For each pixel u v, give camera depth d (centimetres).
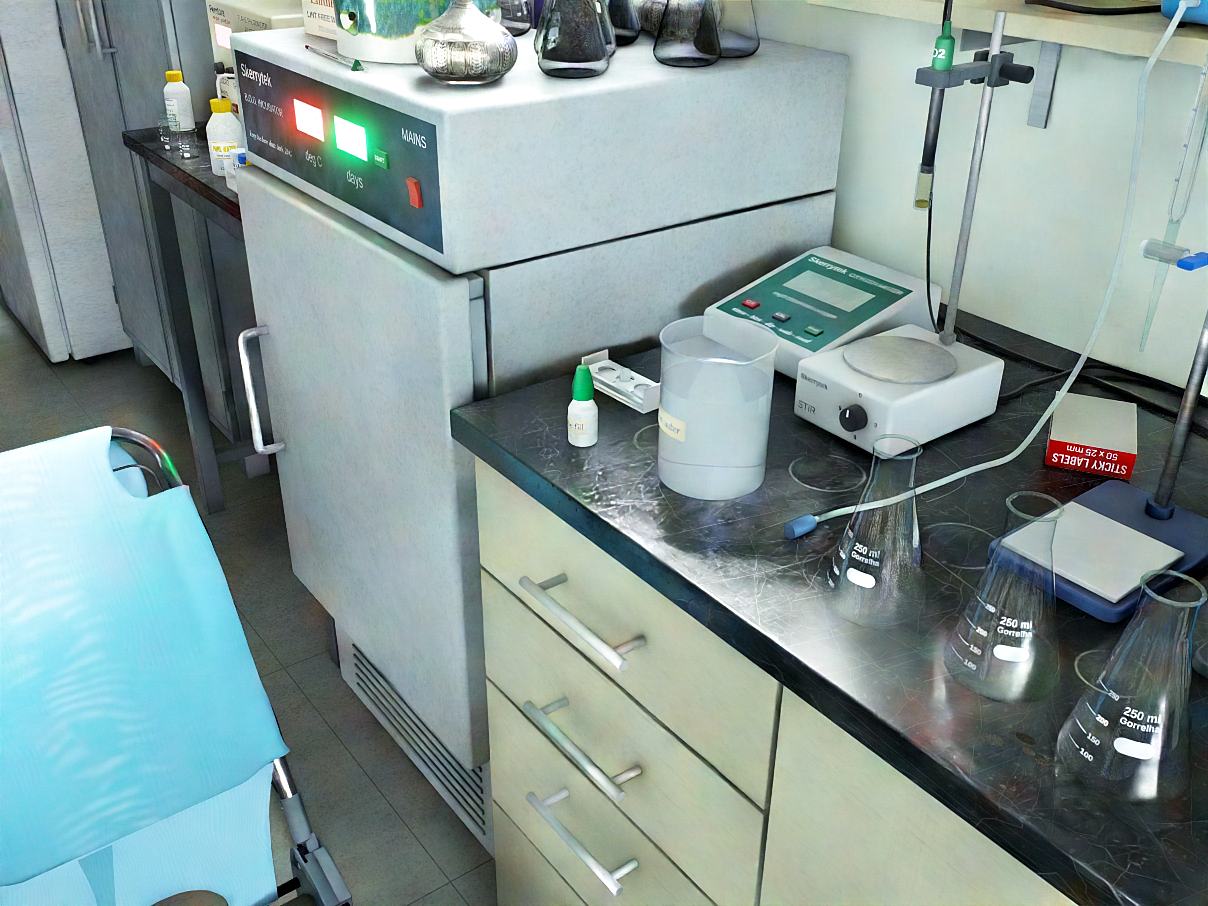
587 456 114.9
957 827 80.9
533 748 135.7
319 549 183.7
